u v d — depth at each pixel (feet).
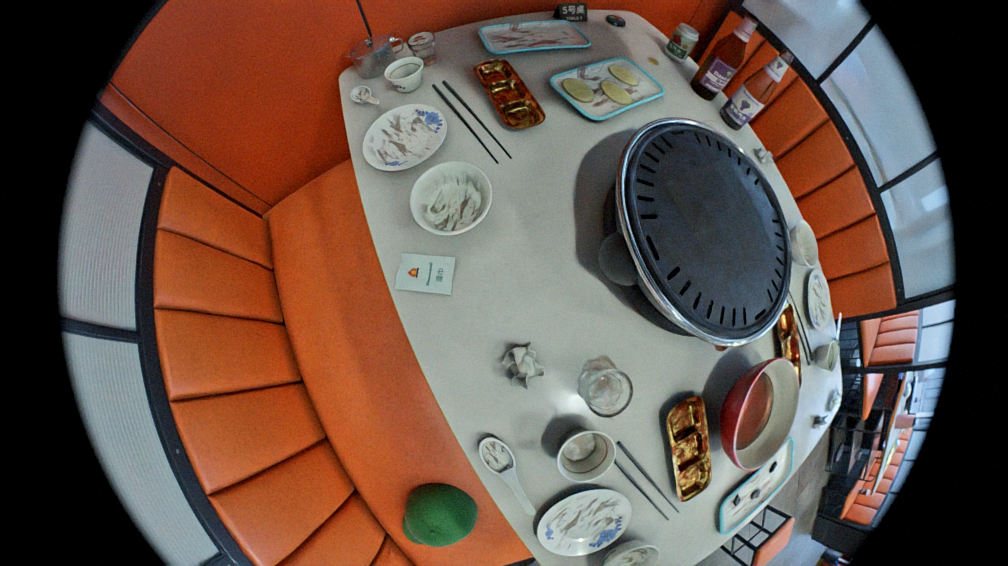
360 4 1.182
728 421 0.963
